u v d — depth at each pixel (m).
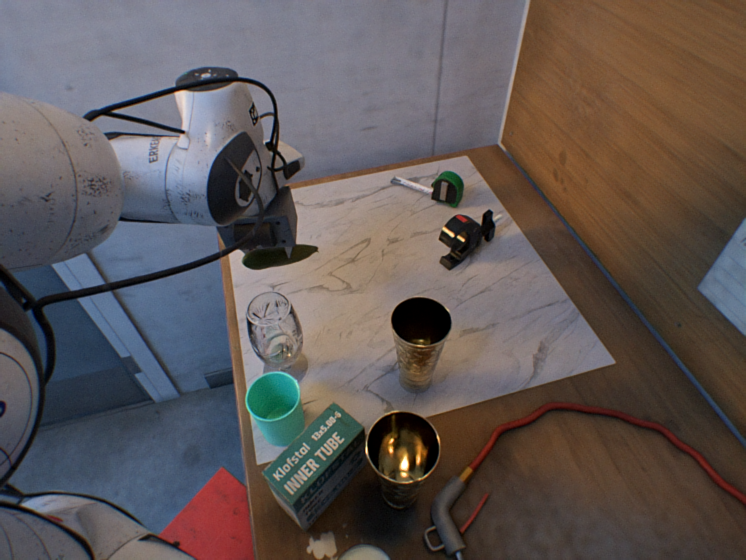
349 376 0.797
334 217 1.055
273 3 0.899
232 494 0.799
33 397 0.203
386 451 0.638
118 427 1.654
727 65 0.611
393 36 1.006
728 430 0.722
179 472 1.549
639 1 0.719
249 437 0.734
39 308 0.249
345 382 0.790
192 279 1.346
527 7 1.028
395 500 0.620
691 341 0.770
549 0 0.918
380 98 1.102
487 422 0.741
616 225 0.880
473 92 1.157
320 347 0.836
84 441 1.624
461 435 0.728
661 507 0.654
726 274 0.680
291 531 0.647
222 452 1.588
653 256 0.808
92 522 0.402
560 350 0.820
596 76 0.843
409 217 1.049
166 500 1.493
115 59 0.894
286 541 0.639
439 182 1.034
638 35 0.736
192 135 0.509
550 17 0.927
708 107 0.650
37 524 0.306
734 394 0.712
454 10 1.001
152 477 1.540
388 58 1.038
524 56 1.040
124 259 1.232
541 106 1.021
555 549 0.625
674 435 0.709
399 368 0.748
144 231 1.187
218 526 0.767
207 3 0.869
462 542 0.615
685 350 0.786
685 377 0.782
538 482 0.680
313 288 0.924
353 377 0.796
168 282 1.330
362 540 0.638
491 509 0.659
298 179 1.201
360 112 1.113
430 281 0.928
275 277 0.945
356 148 1.182
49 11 0.813
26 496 0.441
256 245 0.697
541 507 0.658
